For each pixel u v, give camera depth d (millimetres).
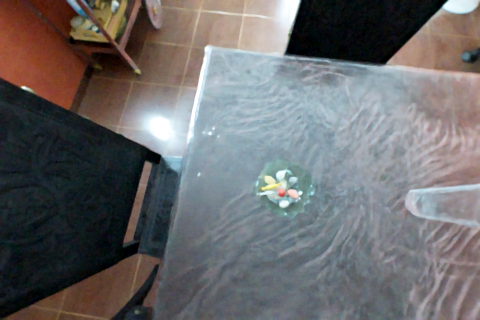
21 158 308
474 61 1369
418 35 1459
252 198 409
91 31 1058
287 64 496
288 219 397
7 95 285
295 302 359
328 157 430
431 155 429
